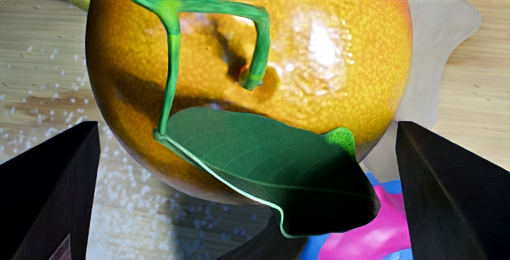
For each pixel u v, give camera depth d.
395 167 0.363
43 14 0.480
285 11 0.111
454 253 0.100
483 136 0.427
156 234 0.443
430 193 0.114
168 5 0.073
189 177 0.121
